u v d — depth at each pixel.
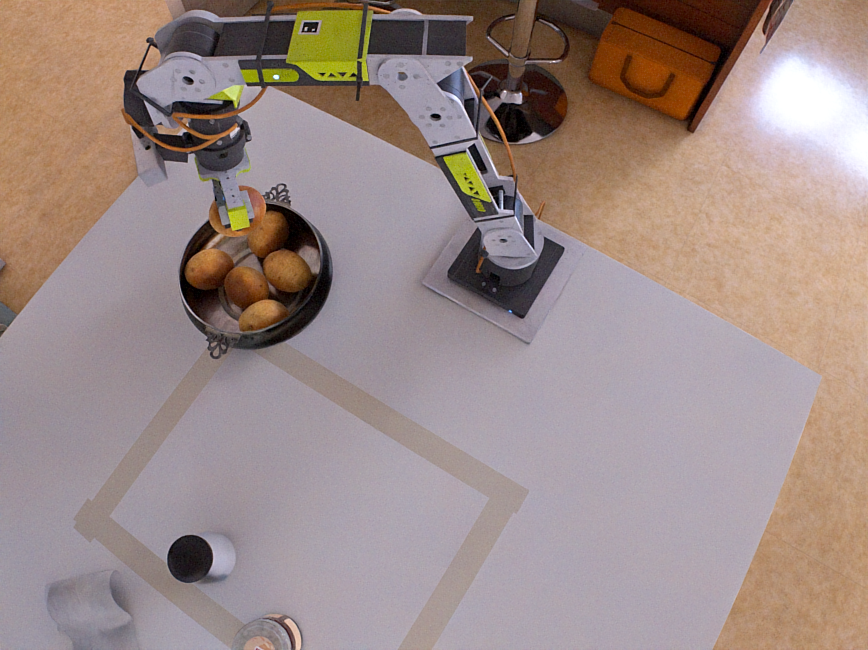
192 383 0.869
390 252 0.947
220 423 0.847
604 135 2.149
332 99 2.220
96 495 0.807
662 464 0.820
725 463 0.819
